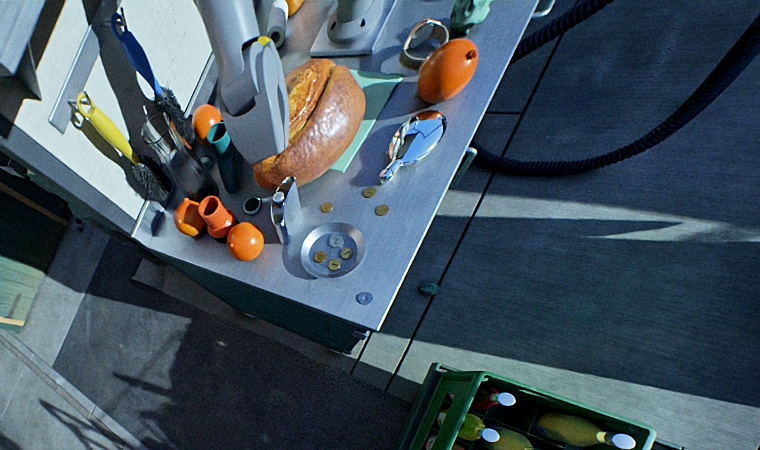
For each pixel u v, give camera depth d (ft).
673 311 2.902
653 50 3.288
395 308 3.973
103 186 1.826
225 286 2.582
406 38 1.701
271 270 1.824
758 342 2.653
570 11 2.354
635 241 3.097
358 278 1.591
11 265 6.835
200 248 2.093
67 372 6.628
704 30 3.139
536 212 3.494
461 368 3.553
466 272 3.694
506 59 1.462
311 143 1.486
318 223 1.743
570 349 3.172
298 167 1.567
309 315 2.066
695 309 2.844
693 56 3.142
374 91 1.703
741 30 3.022
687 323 2.850
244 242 1.683
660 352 2.894
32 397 6.995
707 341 2.779
